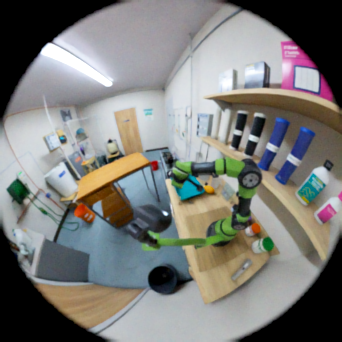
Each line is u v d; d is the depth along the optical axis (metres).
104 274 0.570
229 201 0.670
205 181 0.897
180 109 1.507
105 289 0.349
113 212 1.024
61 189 1.022
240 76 0.292
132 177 2.382
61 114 1.038
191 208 0.657
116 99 2.142
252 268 0.228
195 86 0.809
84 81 0.732
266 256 0.246
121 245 0.997
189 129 1.360
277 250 0.206
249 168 0.150
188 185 0.859
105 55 0.398
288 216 0.209
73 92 0.840
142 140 3.428
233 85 0.298
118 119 2.618
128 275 0.651
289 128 0.177
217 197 0.720
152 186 2.083
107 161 3.042
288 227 0.193
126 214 1.228
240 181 0.174
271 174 0.262
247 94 0.214
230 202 0.652
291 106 0.104
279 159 0.271
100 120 2.382
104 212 1.006
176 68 1.060
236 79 0.271
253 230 0.360
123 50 0.436
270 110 0.239
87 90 1.114
